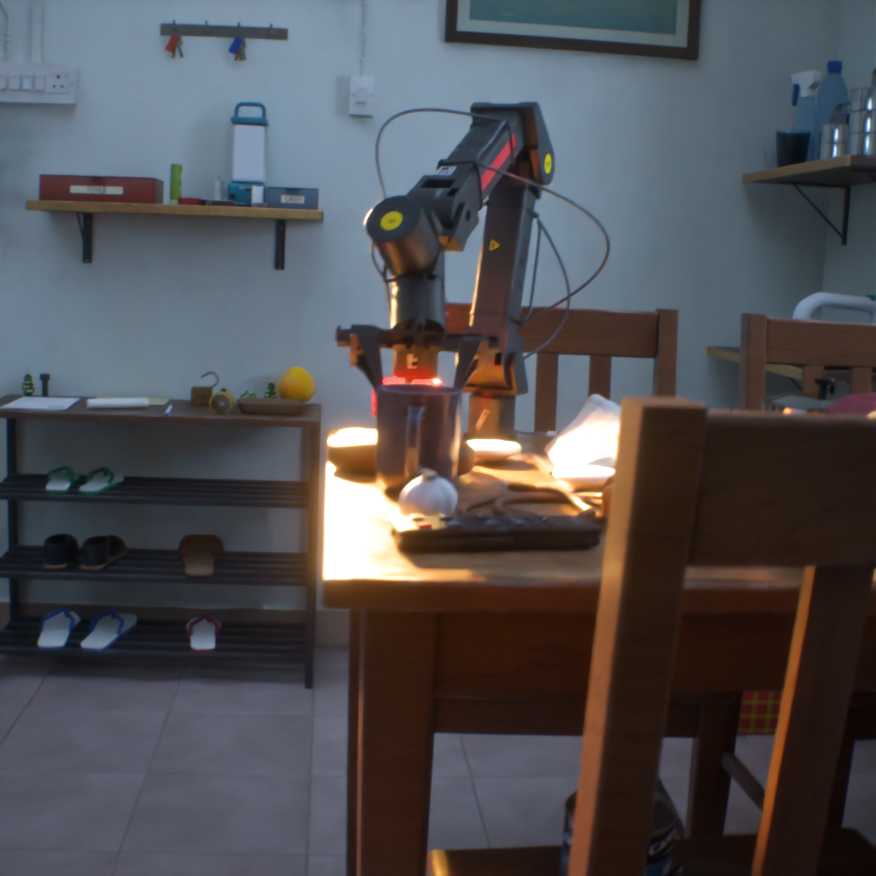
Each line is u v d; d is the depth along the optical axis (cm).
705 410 53.9
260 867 187.7
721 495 56.0
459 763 232.2
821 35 286.9
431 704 91.4
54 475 275.4
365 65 278.1
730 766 190.7
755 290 295.3
